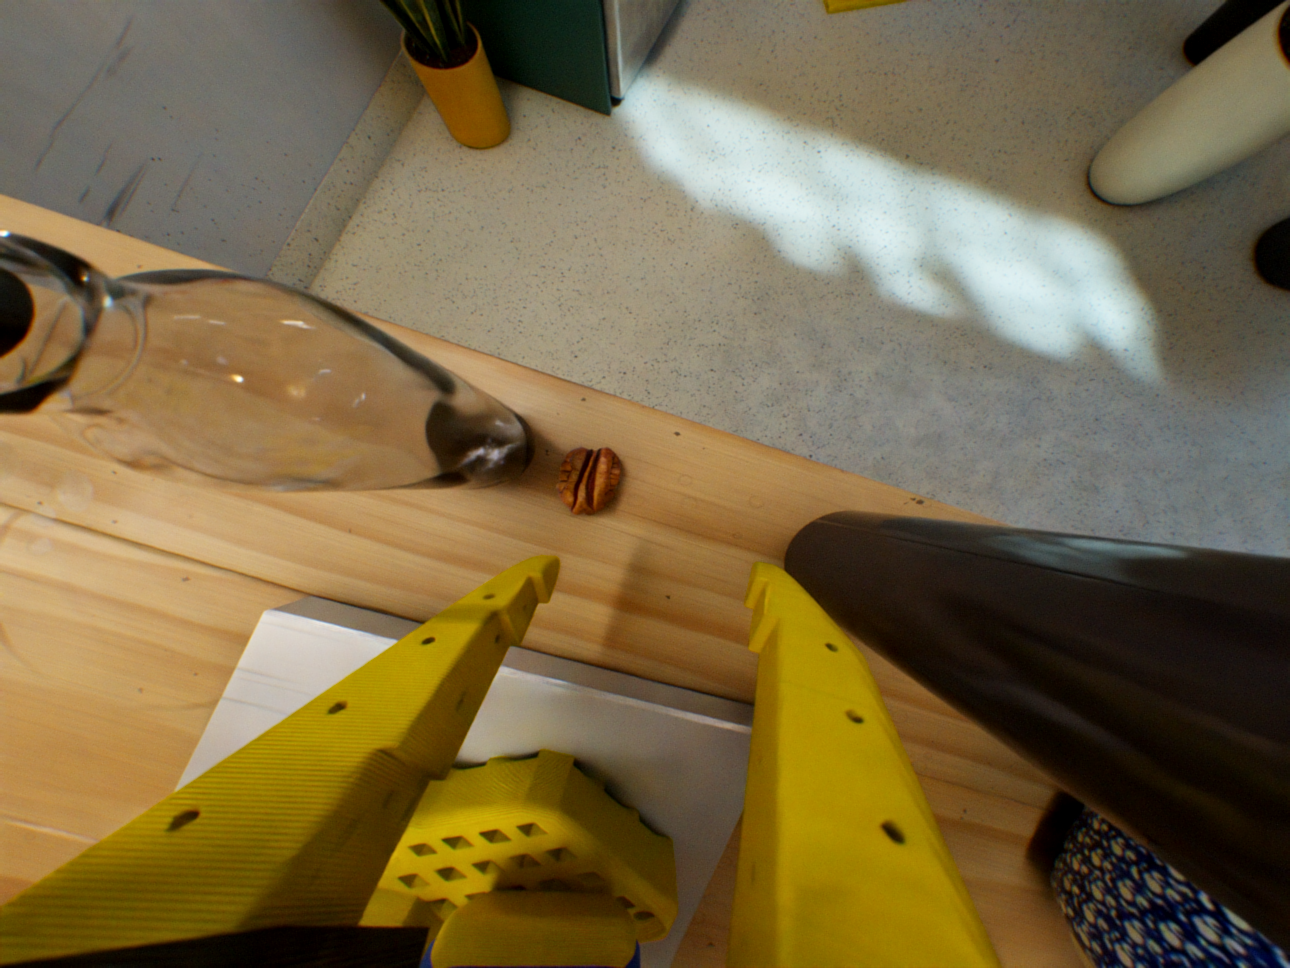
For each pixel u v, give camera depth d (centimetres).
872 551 7.5
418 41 81.2
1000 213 107.5
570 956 6.0
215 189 74.5
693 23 103.8
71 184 59.8
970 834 11.5
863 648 11.4
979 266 107.2
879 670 11.4
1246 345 110.7
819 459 105.1
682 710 9.8
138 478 10.5
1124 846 9.2
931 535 6.8
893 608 6.2
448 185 100.9
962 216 107.0
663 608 11.1
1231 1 100.0
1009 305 107.6
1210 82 81.5
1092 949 8.9
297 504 10.7
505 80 101.6
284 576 10.7
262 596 10.6
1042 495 107.9
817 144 105.3
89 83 56.8
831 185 105.4
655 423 11.1
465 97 87.7
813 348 105.1
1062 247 108.3
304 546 10.7
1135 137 94.1
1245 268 110.7
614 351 102.7
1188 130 86.6
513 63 96.5
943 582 5.6
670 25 103.5
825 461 105.2
